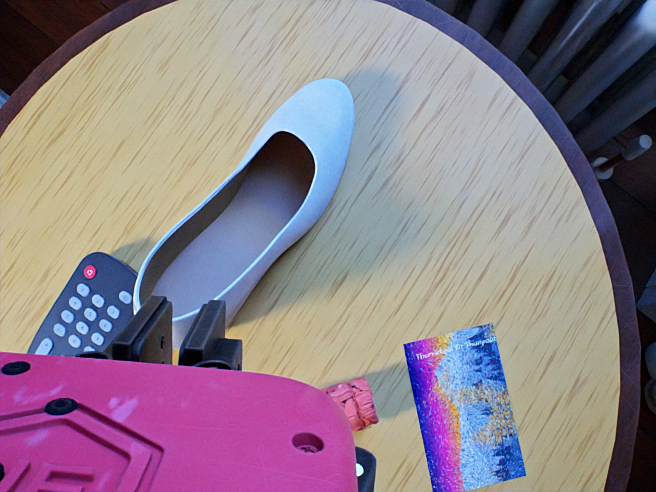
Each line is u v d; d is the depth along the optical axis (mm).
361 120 511
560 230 491
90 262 471
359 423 444
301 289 489
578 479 459
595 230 490
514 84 514
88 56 528
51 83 525
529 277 486
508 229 492
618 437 464
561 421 467
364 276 489
